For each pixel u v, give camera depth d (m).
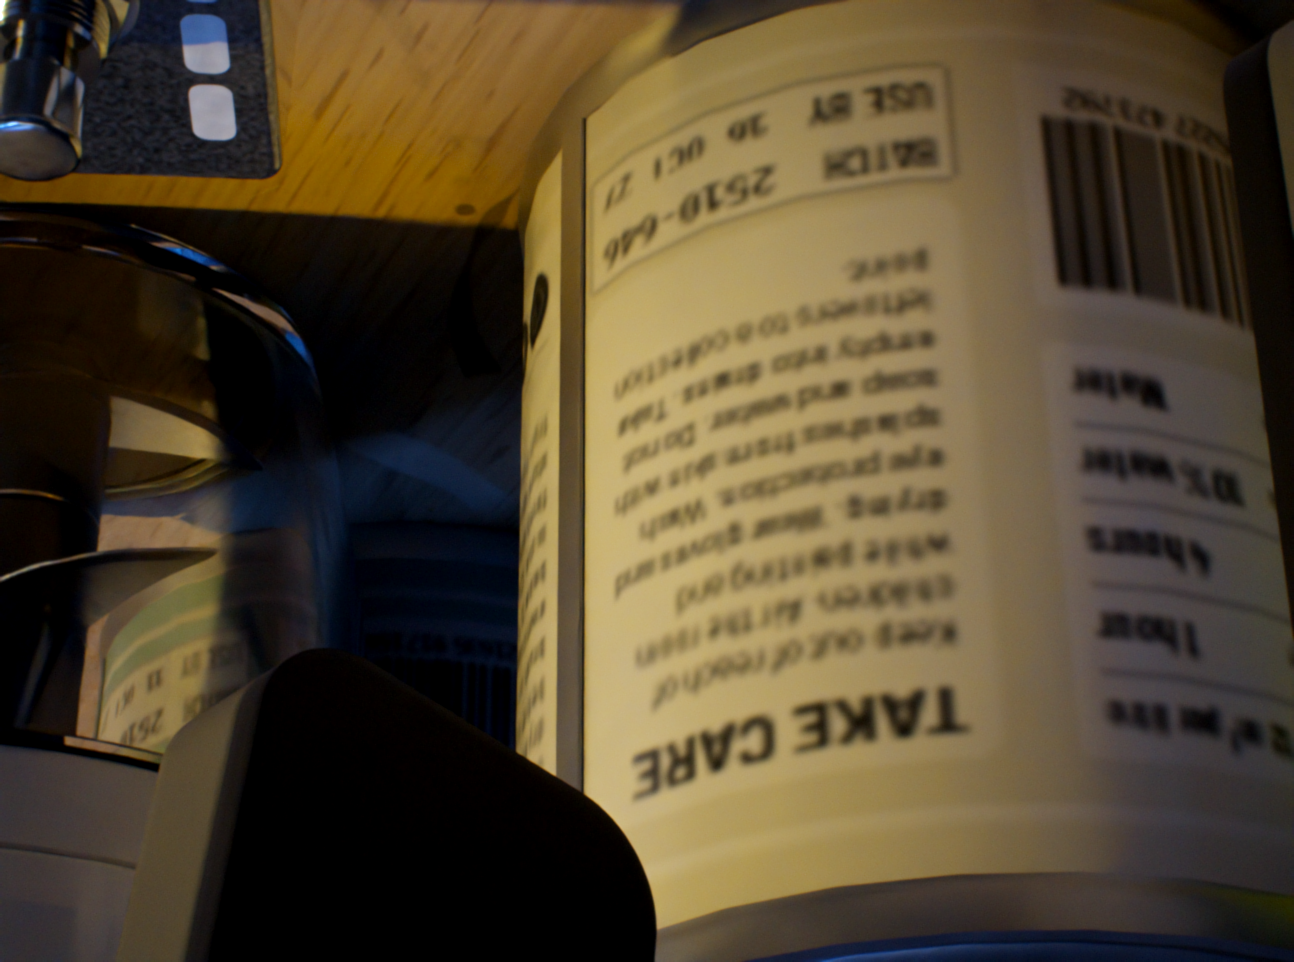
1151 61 0.297
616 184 0.305
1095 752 0.249
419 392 0.379
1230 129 0.078
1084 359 0.272
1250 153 0.077
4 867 0.281
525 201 0.333
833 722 0.254
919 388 0.270
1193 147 0.293
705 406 0.279
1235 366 0.279
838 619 0.259
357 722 0.108
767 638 0.262
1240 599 0.263
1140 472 0.266
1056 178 0.284
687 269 0.290
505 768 0.114
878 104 0.289
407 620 0.404
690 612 0.269
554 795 0.115
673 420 0.282
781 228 0.285
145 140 0.276
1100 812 0.246
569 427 0.296
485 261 0.352
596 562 0.283
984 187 0.282
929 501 0.263
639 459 0.283
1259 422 0.278
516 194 0.339
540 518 0.300
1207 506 0.267
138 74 0.267
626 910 0.115
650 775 0.263
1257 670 0.259
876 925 0.241
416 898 0.106
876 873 0.245
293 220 0.344
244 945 0.098
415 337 0.367
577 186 0.312
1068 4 0.297
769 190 0.289
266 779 0.103
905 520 0.263
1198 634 0.259
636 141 0.305
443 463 0.397
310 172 0.335
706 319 0.285
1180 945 0.246
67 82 0.247
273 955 0.099
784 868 0.249
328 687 0.108
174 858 0.103
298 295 0.358
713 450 0.276
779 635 0.261
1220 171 0.294
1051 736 0.249
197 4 0.258
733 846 0.253
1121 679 0.254
